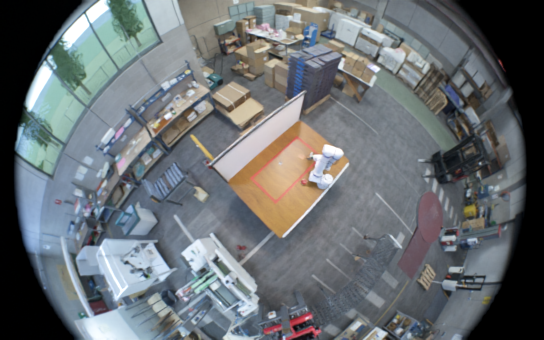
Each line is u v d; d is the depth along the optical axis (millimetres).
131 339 860
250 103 3788
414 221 2988
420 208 3019
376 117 4088
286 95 4045
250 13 4436
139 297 2346
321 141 2849
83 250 1539
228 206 3274
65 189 1458
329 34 5992
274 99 4260
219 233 3081
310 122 3967
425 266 2460
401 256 2714
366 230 3022
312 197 2504
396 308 2172
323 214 3186
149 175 3540
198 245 2279
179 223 3136
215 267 2011
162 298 2262
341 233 3034
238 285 2062
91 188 2366
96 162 2261
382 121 4043
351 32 5047
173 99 3265
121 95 2024
